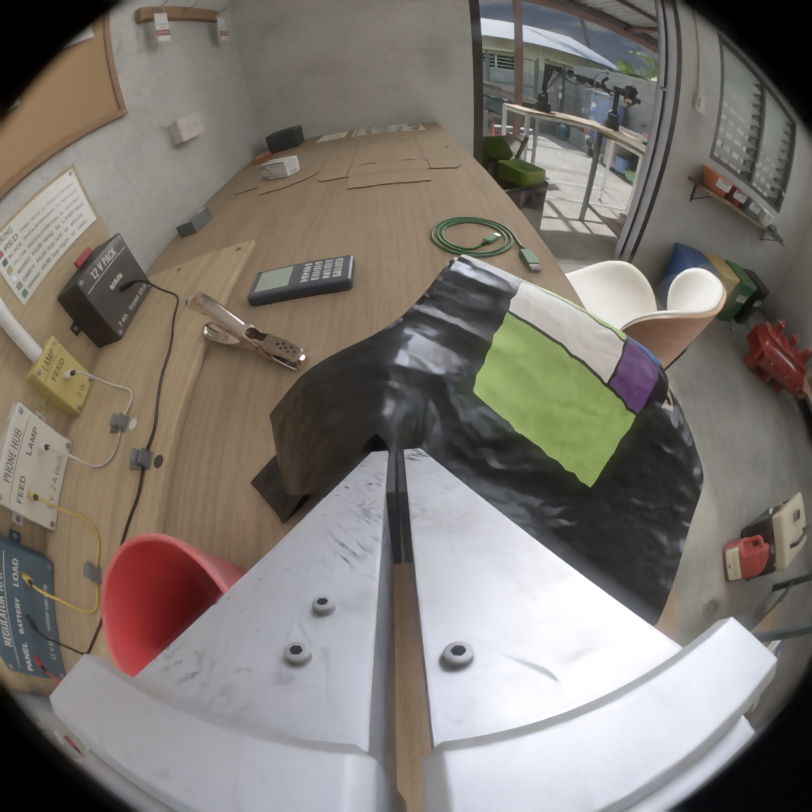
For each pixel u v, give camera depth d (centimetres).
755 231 84.6
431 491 6.5
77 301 23.2
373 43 54.6
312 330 28.5
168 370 26.6
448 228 36.4
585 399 15.0
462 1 34.8
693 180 77.7
